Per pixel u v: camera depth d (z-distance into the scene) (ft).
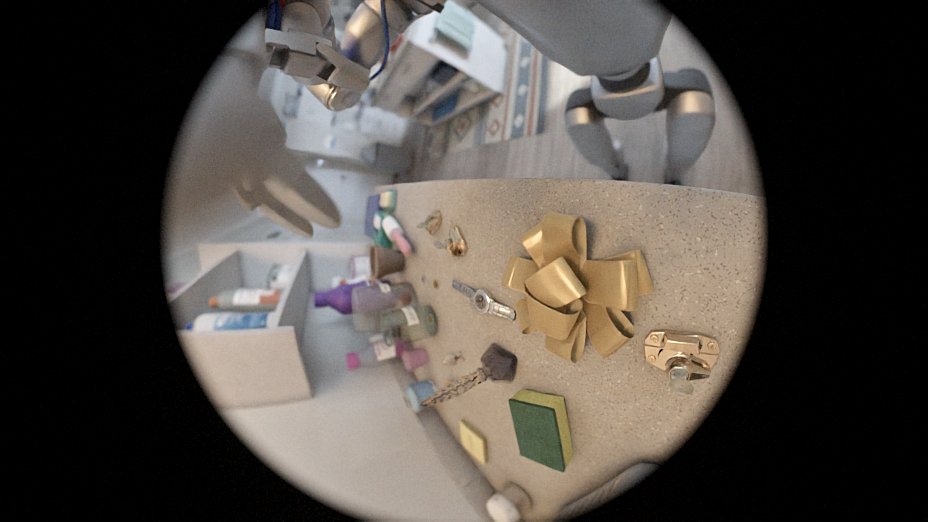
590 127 1.163
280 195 0.231
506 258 0.877
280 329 1.058
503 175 4.743
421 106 6.000
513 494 0.595
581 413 0.518
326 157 9.381
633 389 0.404
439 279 1.362
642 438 0.331
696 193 0.327
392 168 9.460
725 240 0.269
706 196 0.306
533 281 0.570
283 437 0.790
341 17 6.846
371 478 0.759
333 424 1.074
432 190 1.484
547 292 0.526
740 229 0.237
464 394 1.093
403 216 2.009
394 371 1.782
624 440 0.372
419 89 5.994
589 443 0.460
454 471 0.892
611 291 0.406
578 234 0.525
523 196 0.807
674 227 0.377
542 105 3.739
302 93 7.238
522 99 4.173
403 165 9.502
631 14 0.319
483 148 5.360
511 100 4.457
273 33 0.206
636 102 0.767
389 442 1.070
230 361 0.788
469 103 5.343
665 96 0.706
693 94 0.567
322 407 1.185
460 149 6.269
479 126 5.494
